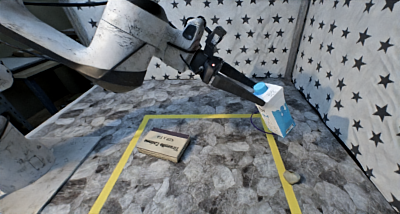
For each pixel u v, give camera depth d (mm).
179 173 547
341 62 639
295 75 1021
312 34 824
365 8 534
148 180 529
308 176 528
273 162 574
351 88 586
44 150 580
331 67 699
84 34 954
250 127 724
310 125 725
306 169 549
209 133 699
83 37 947
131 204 471
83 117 810
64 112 849
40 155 552
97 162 591
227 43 1000
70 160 591
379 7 483
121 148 641
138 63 285
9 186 495
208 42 344
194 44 356
